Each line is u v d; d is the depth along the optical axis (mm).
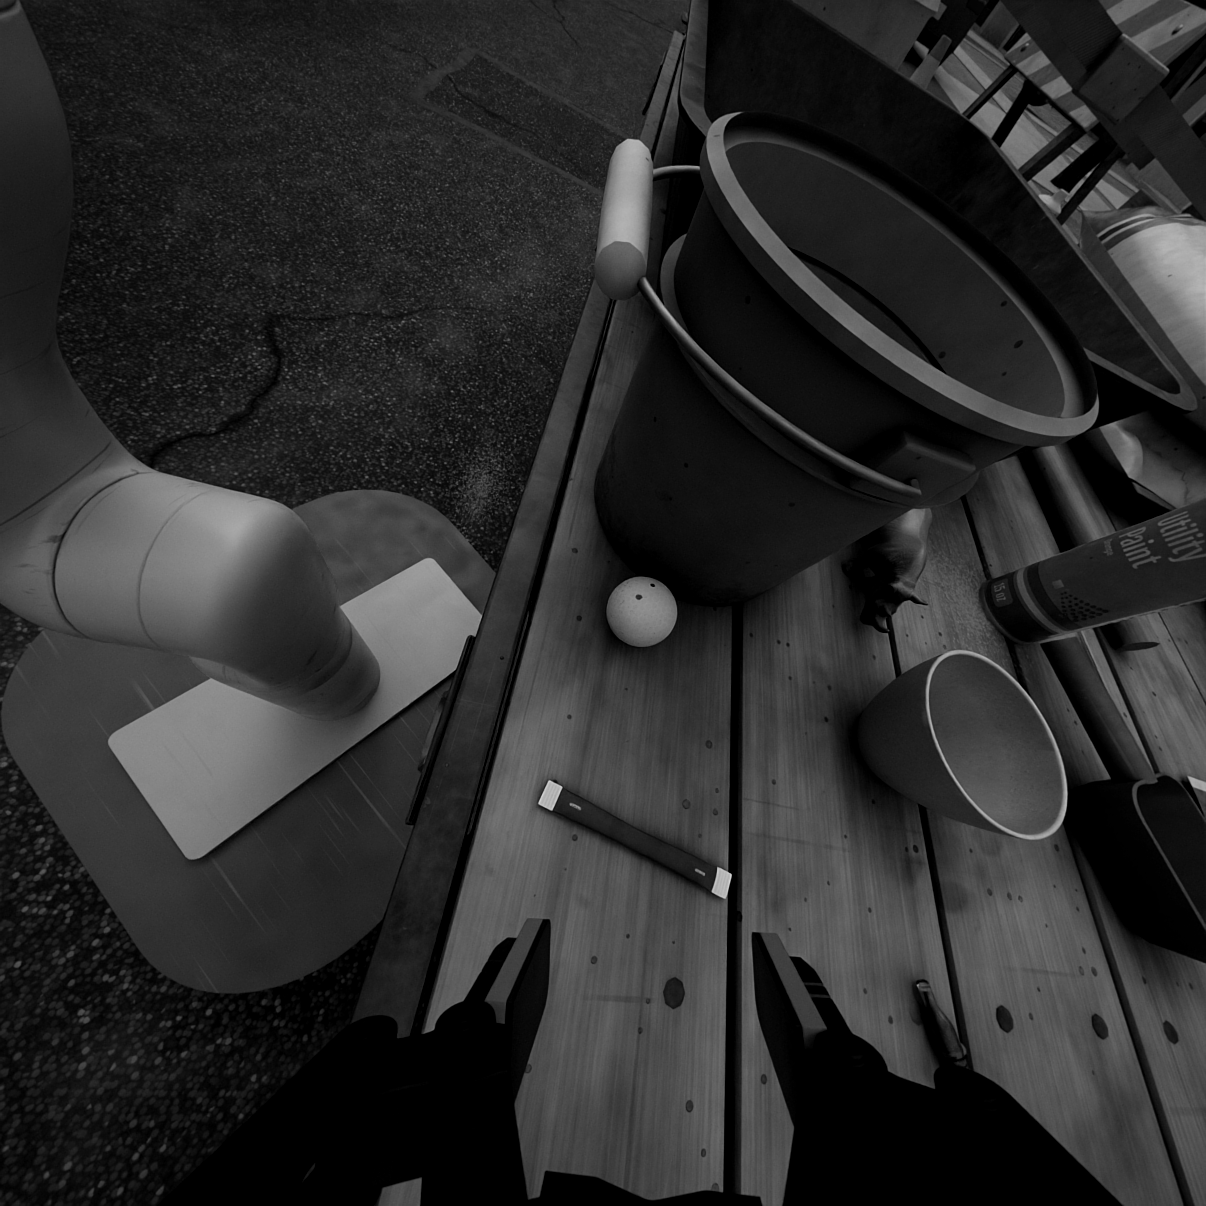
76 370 814
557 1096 168
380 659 491
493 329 1227
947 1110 69
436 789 199
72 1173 463
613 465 257
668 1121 176
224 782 404
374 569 542
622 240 137
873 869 250
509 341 1227
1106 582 316
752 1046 195
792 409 150
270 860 399
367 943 612
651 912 205
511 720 221
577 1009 181
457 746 209
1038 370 191
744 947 212
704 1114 180
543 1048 173
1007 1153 62
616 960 193
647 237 149
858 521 190
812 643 307
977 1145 64
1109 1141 229
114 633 190
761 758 257
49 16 1184
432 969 622
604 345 379
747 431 166
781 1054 94
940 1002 230
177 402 850
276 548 212
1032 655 385
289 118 1332
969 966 245
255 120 1277
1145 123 668
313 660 297
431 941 177
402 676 491
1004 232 549
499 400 1121
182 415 842
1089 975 267
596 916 197
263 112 1304
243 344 951
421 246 1278
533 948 110
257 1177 58
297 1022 560
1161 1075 254
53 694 399
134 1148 482
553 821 208
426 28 1898
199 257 1010
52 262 121
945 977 237
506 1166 55
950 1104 69
